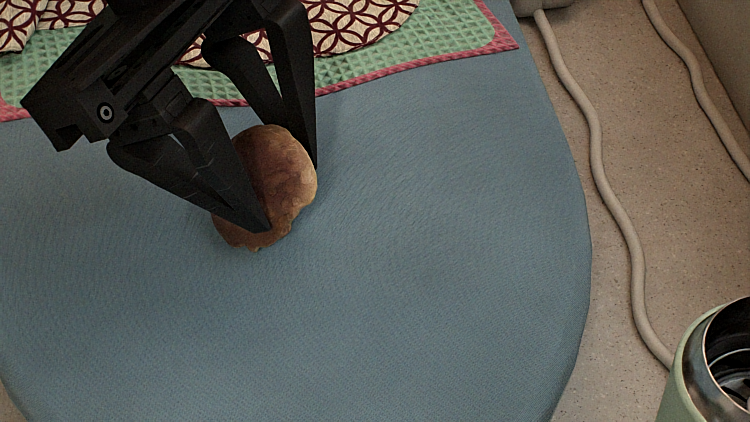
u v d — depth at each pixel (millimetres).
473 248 647
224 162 582
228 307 621
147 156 592
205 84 718
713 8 840
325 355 604
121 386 591
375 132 698
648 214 765
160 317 617
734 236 755
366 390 592
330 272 636
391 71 726
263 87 641
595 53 855
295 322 616
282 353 604
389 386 593
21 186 669
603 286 730
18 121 699
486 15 758
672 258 744
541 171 681
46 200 663
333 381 595
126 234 649
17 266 635
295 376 596
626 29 871
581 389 685
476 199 668
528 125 702
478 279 634
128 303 622
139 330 612
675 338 708
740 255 746
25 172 675
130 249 643
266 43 736
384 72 726
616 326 712
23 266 635
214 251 643
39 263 637
